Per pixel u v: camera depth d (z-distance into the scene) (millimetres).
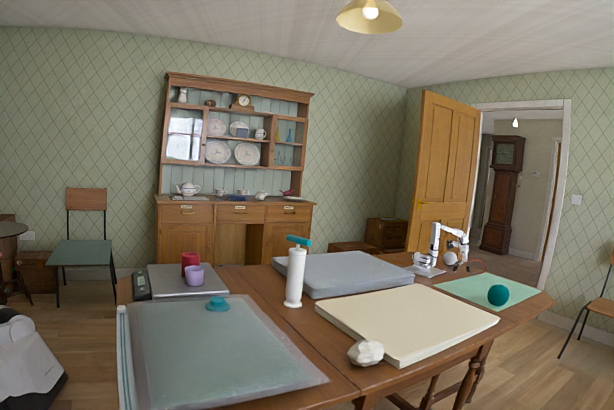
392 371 747
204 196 2893
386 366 770
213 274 1239
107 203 2656
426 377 887
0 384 833
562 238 2388
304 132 3189
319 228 3742
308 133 3496
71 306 2108
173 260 2578
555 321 2342
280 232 3006
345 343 883
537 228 4575
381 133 3960
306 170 3552
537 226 4577
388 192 4151
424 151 2726
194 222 2618
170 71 2504
